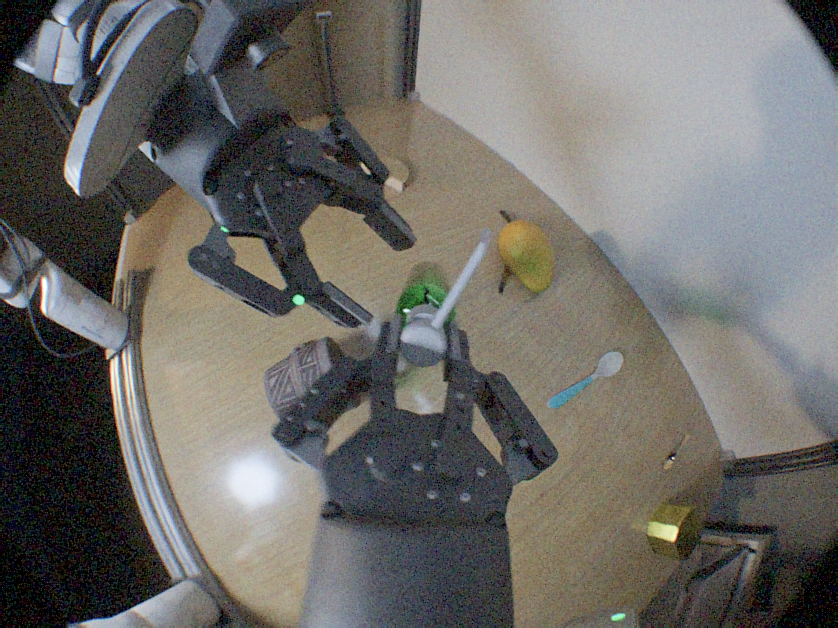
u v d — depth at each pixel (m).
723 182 0.230
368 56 0.949
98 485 0.587
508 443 0.112
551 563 0.276
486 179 0.635
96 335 0.262
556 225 0.585
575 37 0.298
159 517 0.225
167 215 0.529
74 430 0.670
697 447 0.356
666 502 0.307
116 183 0.409
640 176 0.383
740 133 0.155
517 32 0.386
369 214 0.173
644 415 0.394
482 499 0.085
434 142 0.699
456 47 0.551
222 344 0.398
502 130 0.635
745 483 0.295
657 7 0.127
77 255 0.978
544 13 0.301
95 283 1.182
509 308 0.473
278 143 0.116
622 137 0.370
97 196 0.905
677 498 0.308
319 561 0.053
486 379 0.136
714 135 0.202
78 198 0.756
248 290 0.107
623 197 0.445
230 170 0.099
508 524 0.312
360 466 0.092
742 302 0.269
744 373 0.285
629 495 0.324
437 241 0.527
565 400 0.394
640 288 0.506
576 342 0.454
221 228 0.103
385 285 0.474
